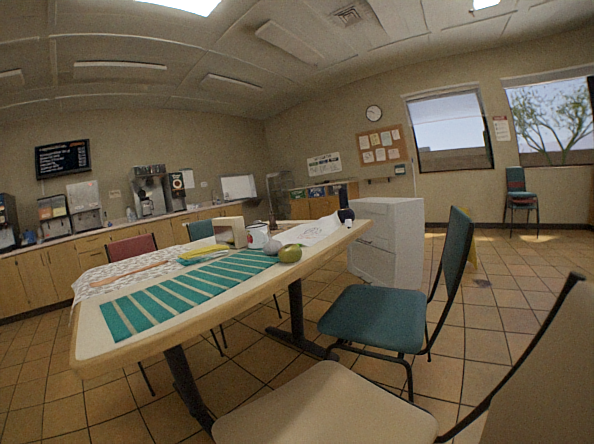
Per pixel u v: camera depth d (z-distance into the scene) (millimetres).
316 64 2601
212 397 865
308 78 3085
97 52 1577
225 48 2147
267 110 4579
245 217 4886
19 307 1691
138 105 3191
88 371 226
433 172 2558
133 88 2614
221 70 2681
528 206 958
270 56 2421
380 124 3051
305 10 1455
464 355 552
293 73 2938
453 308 914
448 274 423
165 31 1619
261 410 391
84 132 2748
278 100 4050
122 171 3210
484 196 1816
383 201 1408
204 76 2771
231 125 4601
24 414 529
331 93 3601
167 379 1016
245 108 4271
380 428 246
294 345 1156
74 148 2538
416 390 553
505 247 1161
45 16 742
